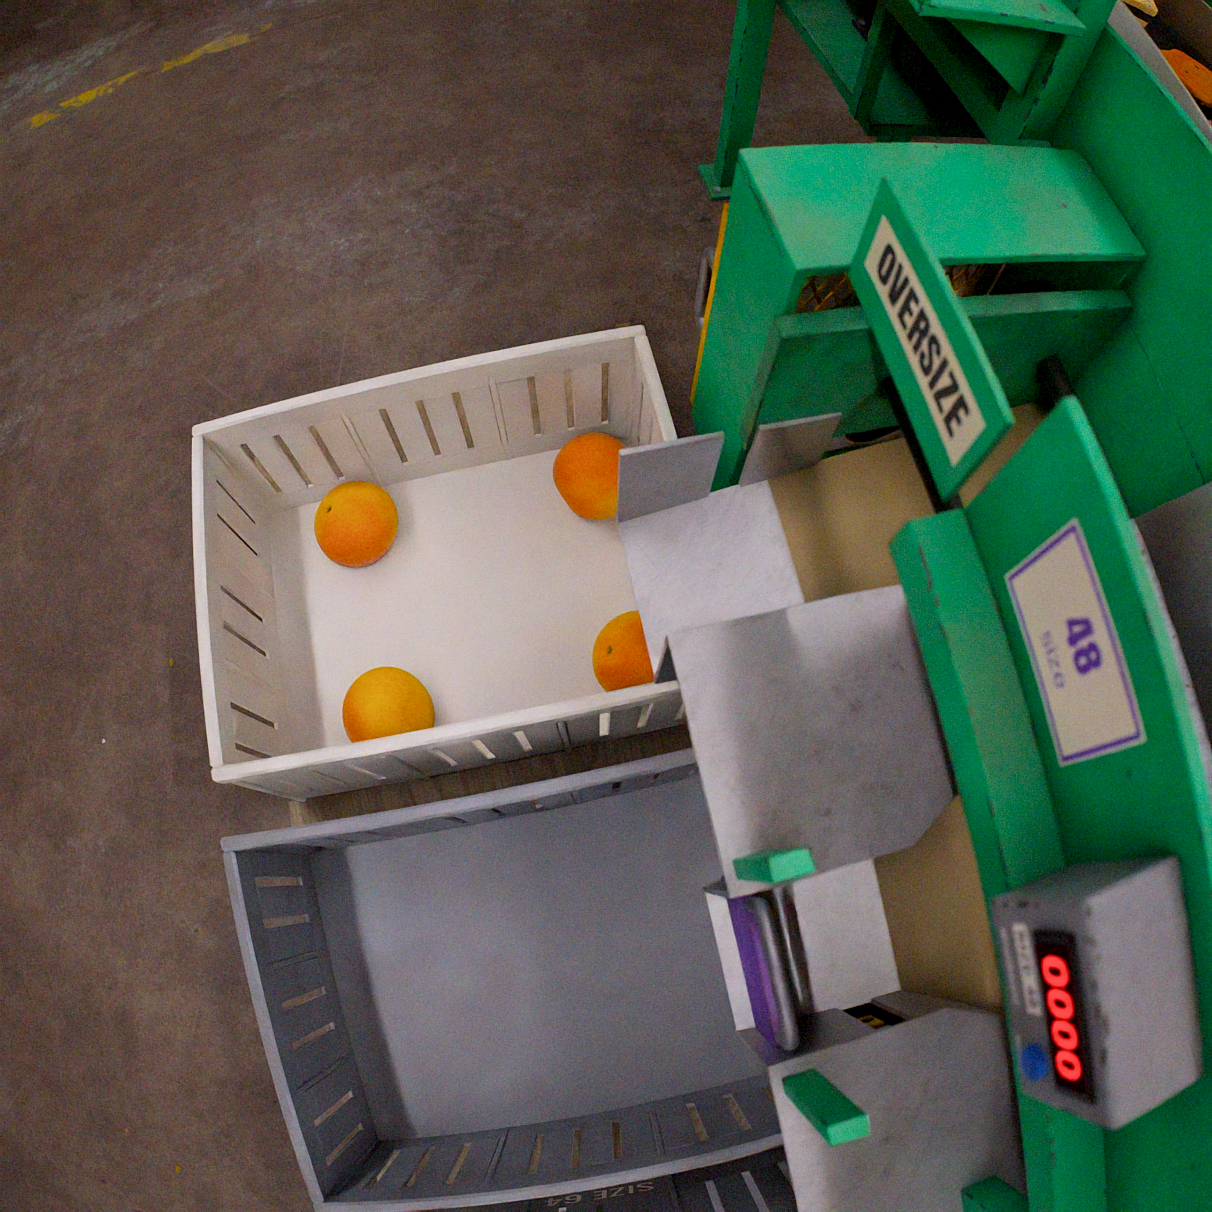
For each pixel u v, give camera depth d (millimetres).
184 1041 1075
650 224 1537
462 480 1115
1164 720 307
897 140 1472
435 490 1110
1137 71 470
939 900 657
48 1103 1012
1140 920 289
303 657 1040
